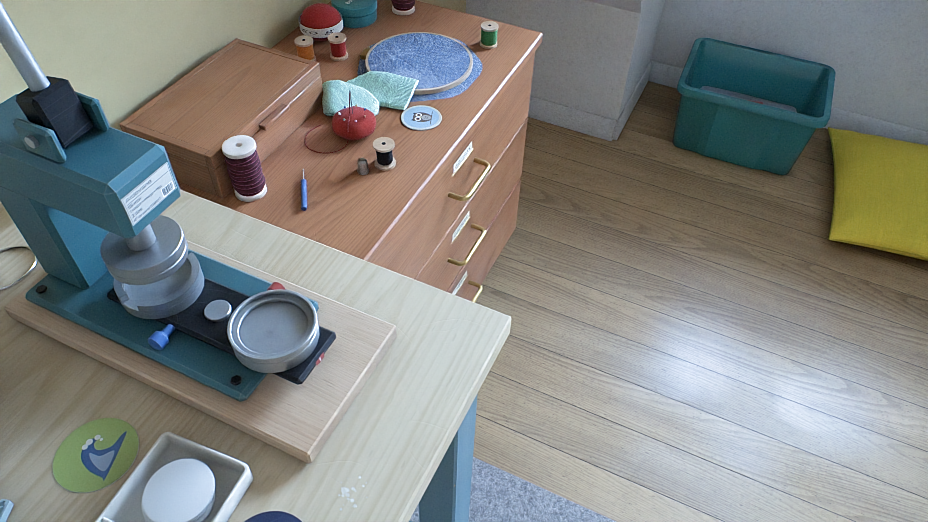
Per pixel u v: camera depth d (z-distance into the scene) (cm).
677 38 218.8
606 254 177.7
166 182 56.1
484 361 66.4
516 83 128.2
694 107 194.9
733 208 190.4
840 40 198.3
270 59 109.2
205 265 69.4
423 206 105.6
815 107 197.5
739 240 182.1
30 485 57.2
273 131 103.8
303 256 75.0
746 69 208.3
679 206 190.4
